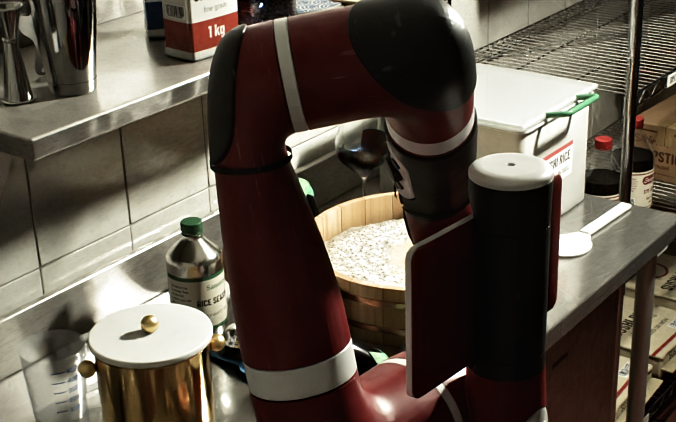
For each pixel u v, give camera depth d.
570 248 2.350
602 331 2.394
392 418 1.230
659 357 3.211
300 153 2.526
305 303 1.137
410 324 1.177
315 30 1.085
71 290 2.057
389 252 2.229
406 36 1.068
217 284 2.047
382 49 1.069
